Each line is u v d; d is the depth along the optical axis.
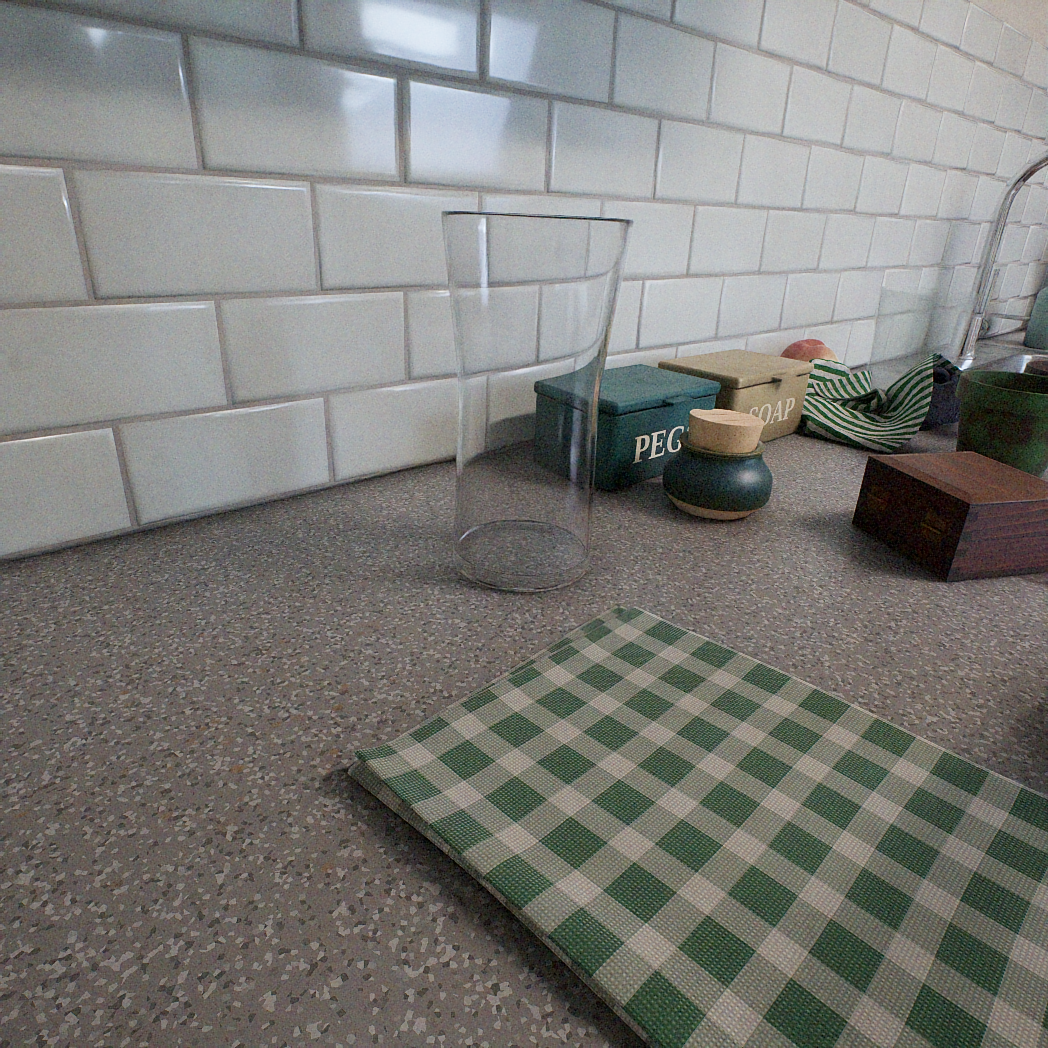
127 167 0.431
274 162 0.483
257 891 0.250
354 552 0.494
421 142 0.549
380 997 0.219
